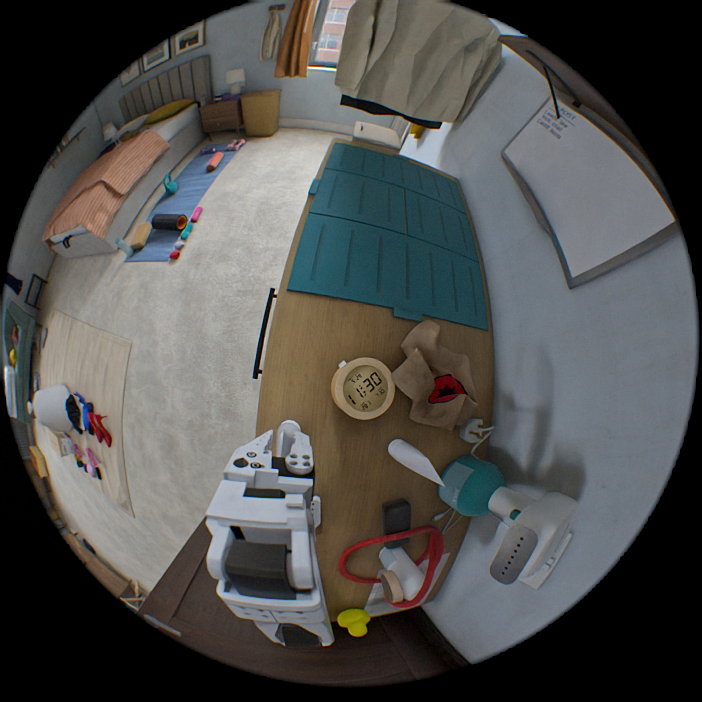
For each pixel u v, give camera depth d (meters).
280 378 0.305
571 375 0.206
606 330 0.144
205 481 0.859
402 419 0.330
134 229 1.031
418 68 0.253
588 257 0.164
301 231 0.366
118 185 0.603
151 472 0.754
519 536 0.091
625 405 0.089
